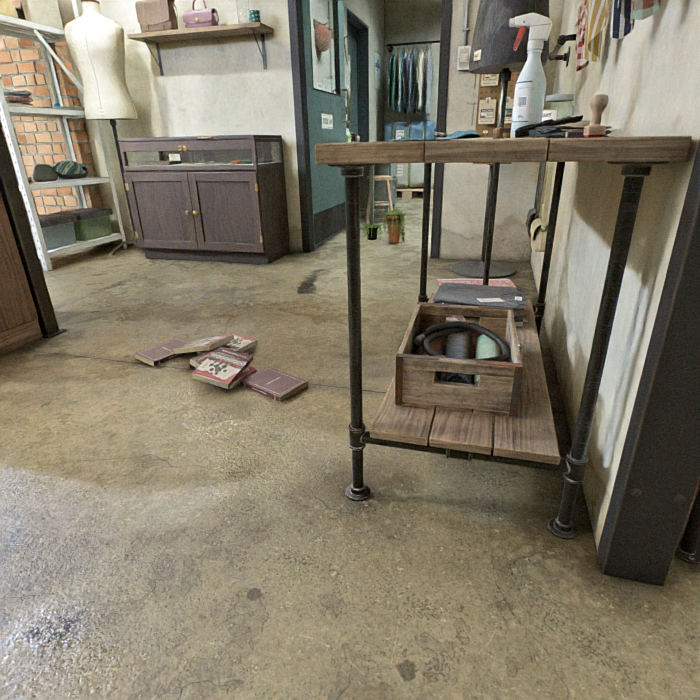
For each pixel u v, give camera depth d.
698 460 0.767
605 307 0.803
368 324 2.162
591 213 1.334
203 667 0.758
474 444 0.968
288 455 1.268
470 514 1.055
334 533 1.012
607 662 0.752
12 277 1.926
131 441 1.342
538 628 0.807
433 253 3.340
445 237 3.282
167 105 3.460
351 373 0.990
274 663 0.761
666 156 0.667
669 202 0.744
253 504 1.098
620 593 0.865
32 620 0.839
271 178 3.193
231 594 0.880
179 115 3.464
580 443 0.910
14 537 1.019
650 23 0.940
